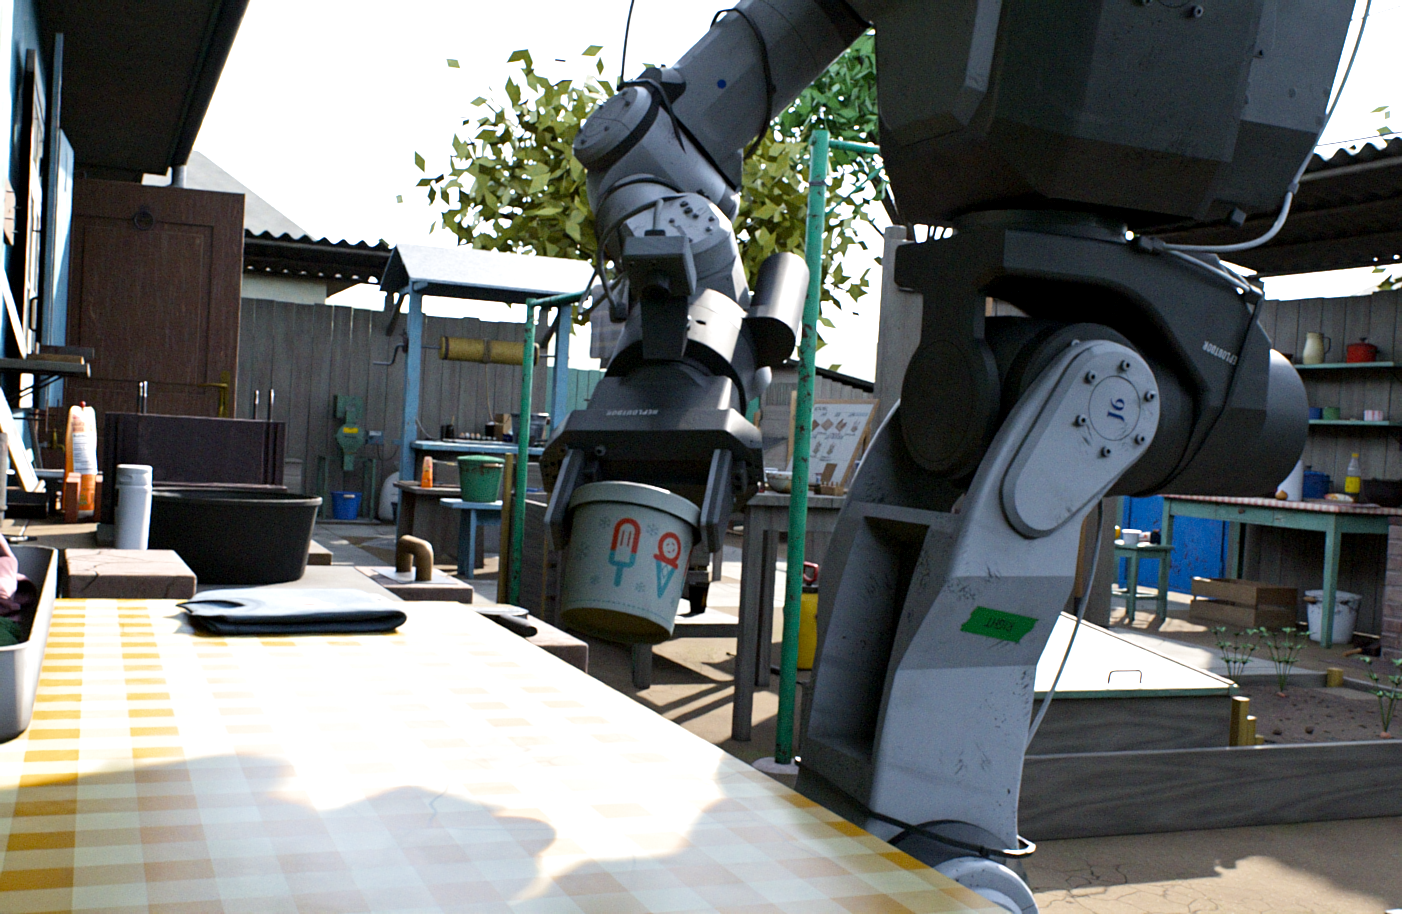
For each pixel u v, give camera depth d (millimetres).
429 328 12865
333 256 12032
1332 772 3782
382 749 769
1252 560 8836
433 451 10104
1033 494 876
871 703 990
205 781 683
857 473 1010
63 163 5962
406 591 1921
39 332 4344
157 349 6683
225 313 6739
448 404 12968
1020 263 894
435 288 10749
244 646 1076
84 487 2684
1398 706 4679
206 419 2228
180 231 6691
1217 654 6957
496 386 13132
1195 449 975
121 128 7779
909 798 896
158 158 8664
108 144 8288
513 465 7191
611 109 1136
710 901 550
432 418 12916
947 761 906
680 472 788
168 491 1976
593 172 1145
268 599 1218
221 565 1817
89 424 2717
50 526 2317
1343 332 8264
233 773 701
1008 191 905
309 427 12499
